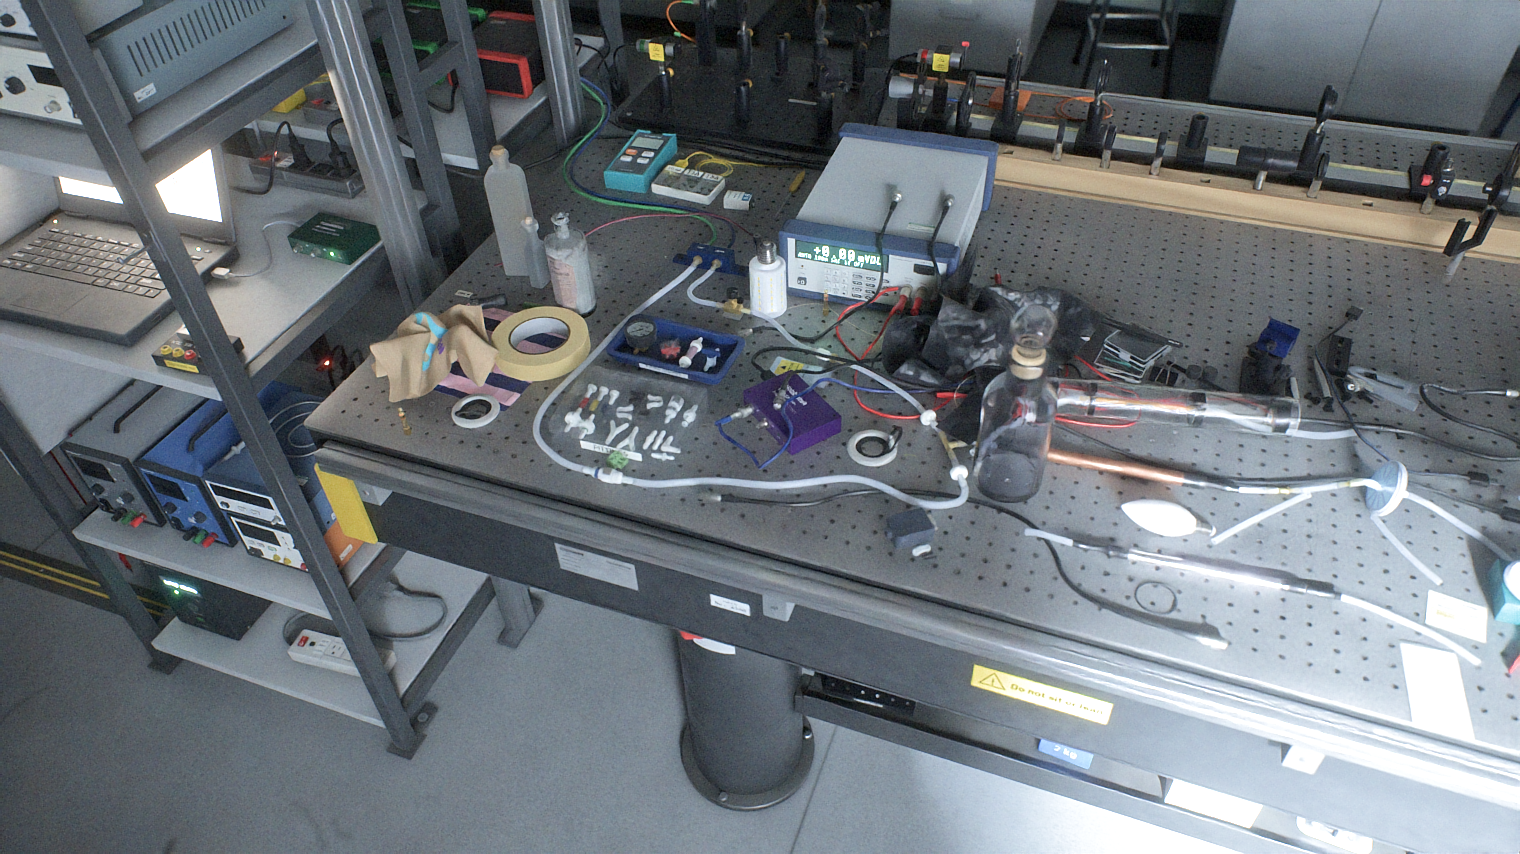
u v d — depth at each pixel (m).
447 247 1.797
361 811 1.932
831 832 1.877
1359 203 1.580
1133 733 1.170
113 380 1.934
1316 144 1.660
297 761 2.009
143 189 1.209
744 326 1.480
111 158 1.174
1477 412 1.314
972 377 1.388
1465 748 1.007
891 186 1.551
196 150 1.269
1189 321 1.461
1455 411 1.316
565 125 1.949
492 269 1.599
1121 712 1.153
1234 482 1.234
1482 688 1.035
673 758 1.990
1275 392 1.338
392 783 1.970
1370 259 1.555
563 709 2.073
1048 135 1.799
